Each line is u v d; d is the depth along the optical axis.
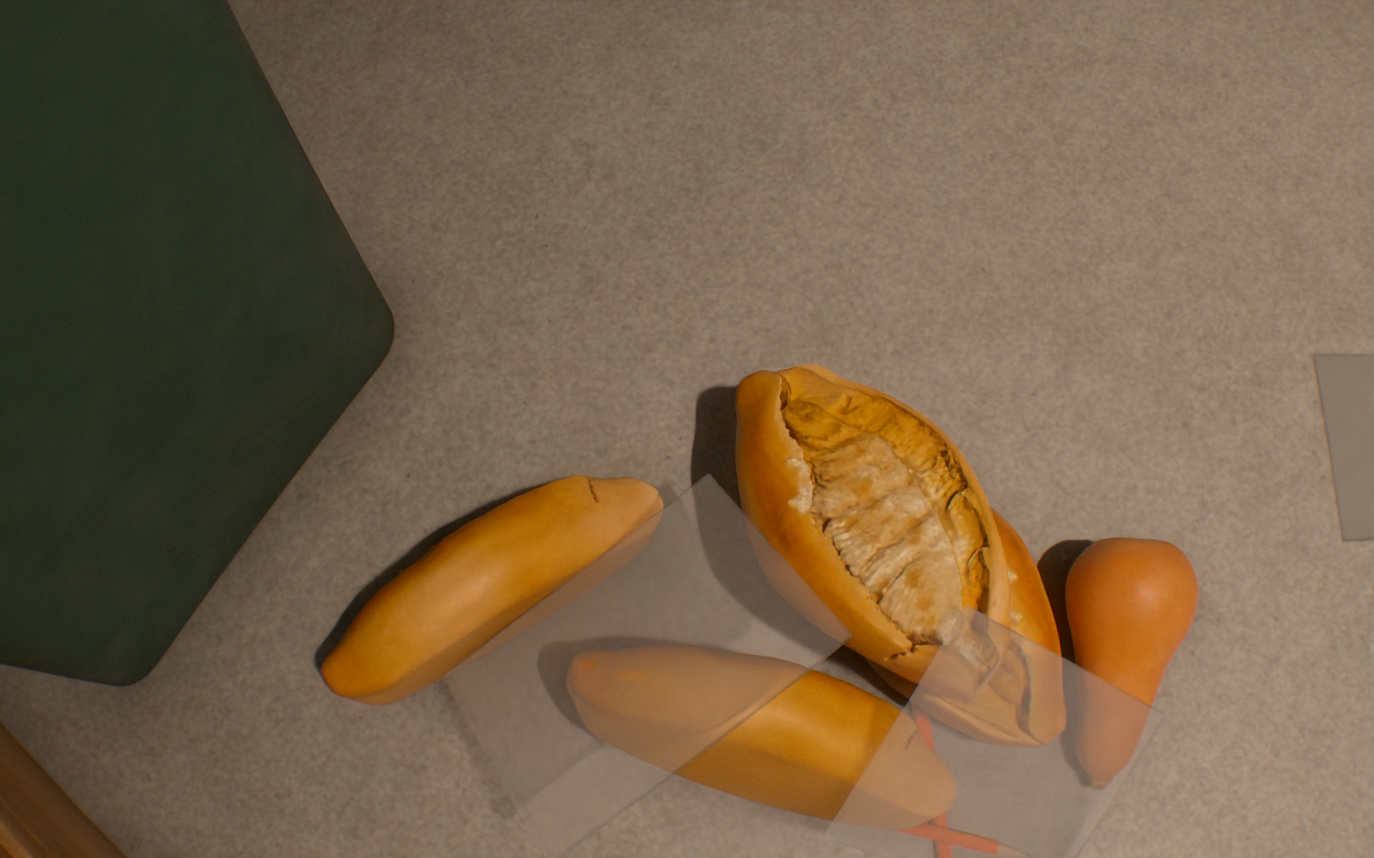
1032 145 0.648
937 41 0.674
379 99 0.676
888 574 0.466
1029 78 0.664
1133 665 0.500
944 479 0.488
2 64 0.276
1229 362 0.599
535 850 0.531
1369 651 0.542
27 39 0.279
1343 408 0.587
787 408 0.518
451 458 0.598
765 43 0.677
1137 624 0.495
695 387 0.606
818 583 0.470
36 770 0.536
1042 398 0.596
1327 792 0.519
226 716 0.556
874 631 0.461
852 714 0.465
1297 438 0.583
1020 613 0.510
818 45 0.675
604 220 0.640
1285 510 0.570
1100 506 0.576
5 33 0.270
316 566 0.581
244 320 0.470
